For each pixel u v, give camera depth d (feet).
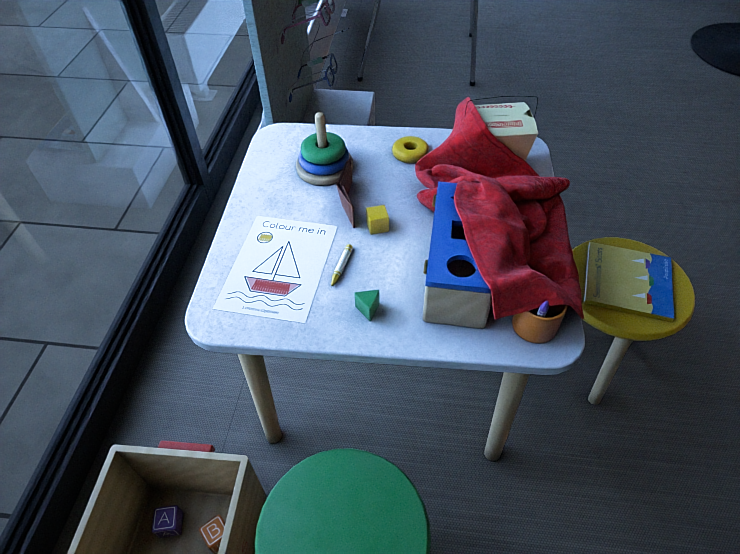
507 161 3.221
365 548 2.574
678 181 5.593
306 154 3.272
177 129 4.765
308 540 2.601
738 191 5.479
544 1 8.287
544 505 3.573
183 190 5.224
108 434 3.946
